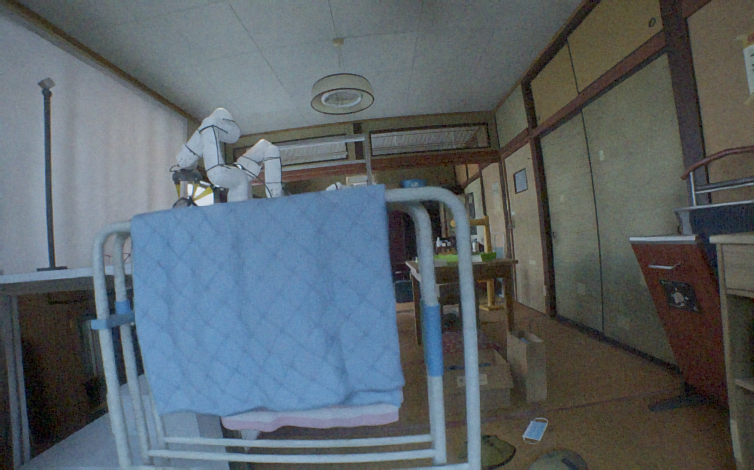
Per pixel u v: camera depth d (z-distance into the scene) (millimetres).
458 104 3834
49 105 924
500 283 4550
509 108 3583
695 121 1324
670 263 1097
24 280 879
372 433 1443
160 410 458
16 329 924
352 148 4153
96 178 1362
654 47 1481
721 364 1048
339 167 4127
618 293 2040
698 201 1355
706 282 973
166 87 2649
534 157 3116
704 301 1011
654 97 1554
